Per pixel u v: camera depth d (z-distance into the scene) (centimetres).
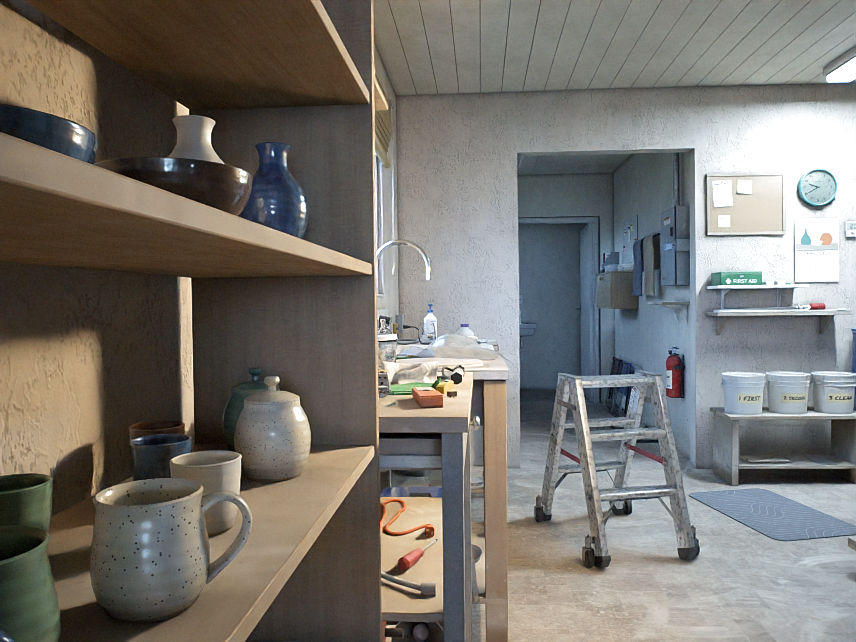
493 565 207.7
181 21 80.9
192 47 89.2
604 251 719.9
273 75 100.9
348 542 118.3
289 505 82.3
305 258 73.1
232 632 50.2
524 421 618.4
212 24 82.0
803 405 393.4
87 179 32.0
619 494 280.4
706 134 428.8
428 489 259.4
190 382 124.7
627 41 352.9
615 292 612.1
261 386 107.8
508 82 418.2
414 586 134.5
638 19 325.0
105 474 95.8
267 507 81.6
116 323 99.3
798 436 428.7
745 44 357.1
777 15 320.1
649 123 431.4
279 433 92.2
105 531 50.9
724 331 430.8
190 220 43.6
